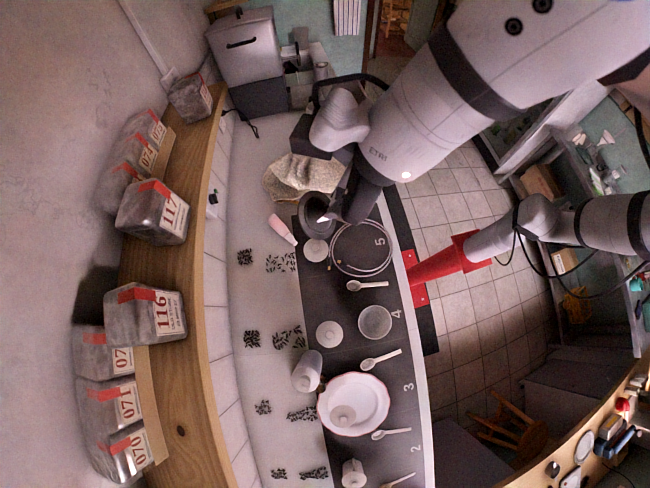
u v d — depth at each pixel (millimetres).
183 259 239
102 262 210
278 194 683
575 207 1141
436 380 1216
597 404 362
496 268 1458
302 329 576
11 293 72
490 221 1603
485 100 70
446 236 1577
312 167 705
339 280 618
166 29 304
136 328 136
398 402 487
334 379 507
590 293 1003
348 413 428
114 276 229
